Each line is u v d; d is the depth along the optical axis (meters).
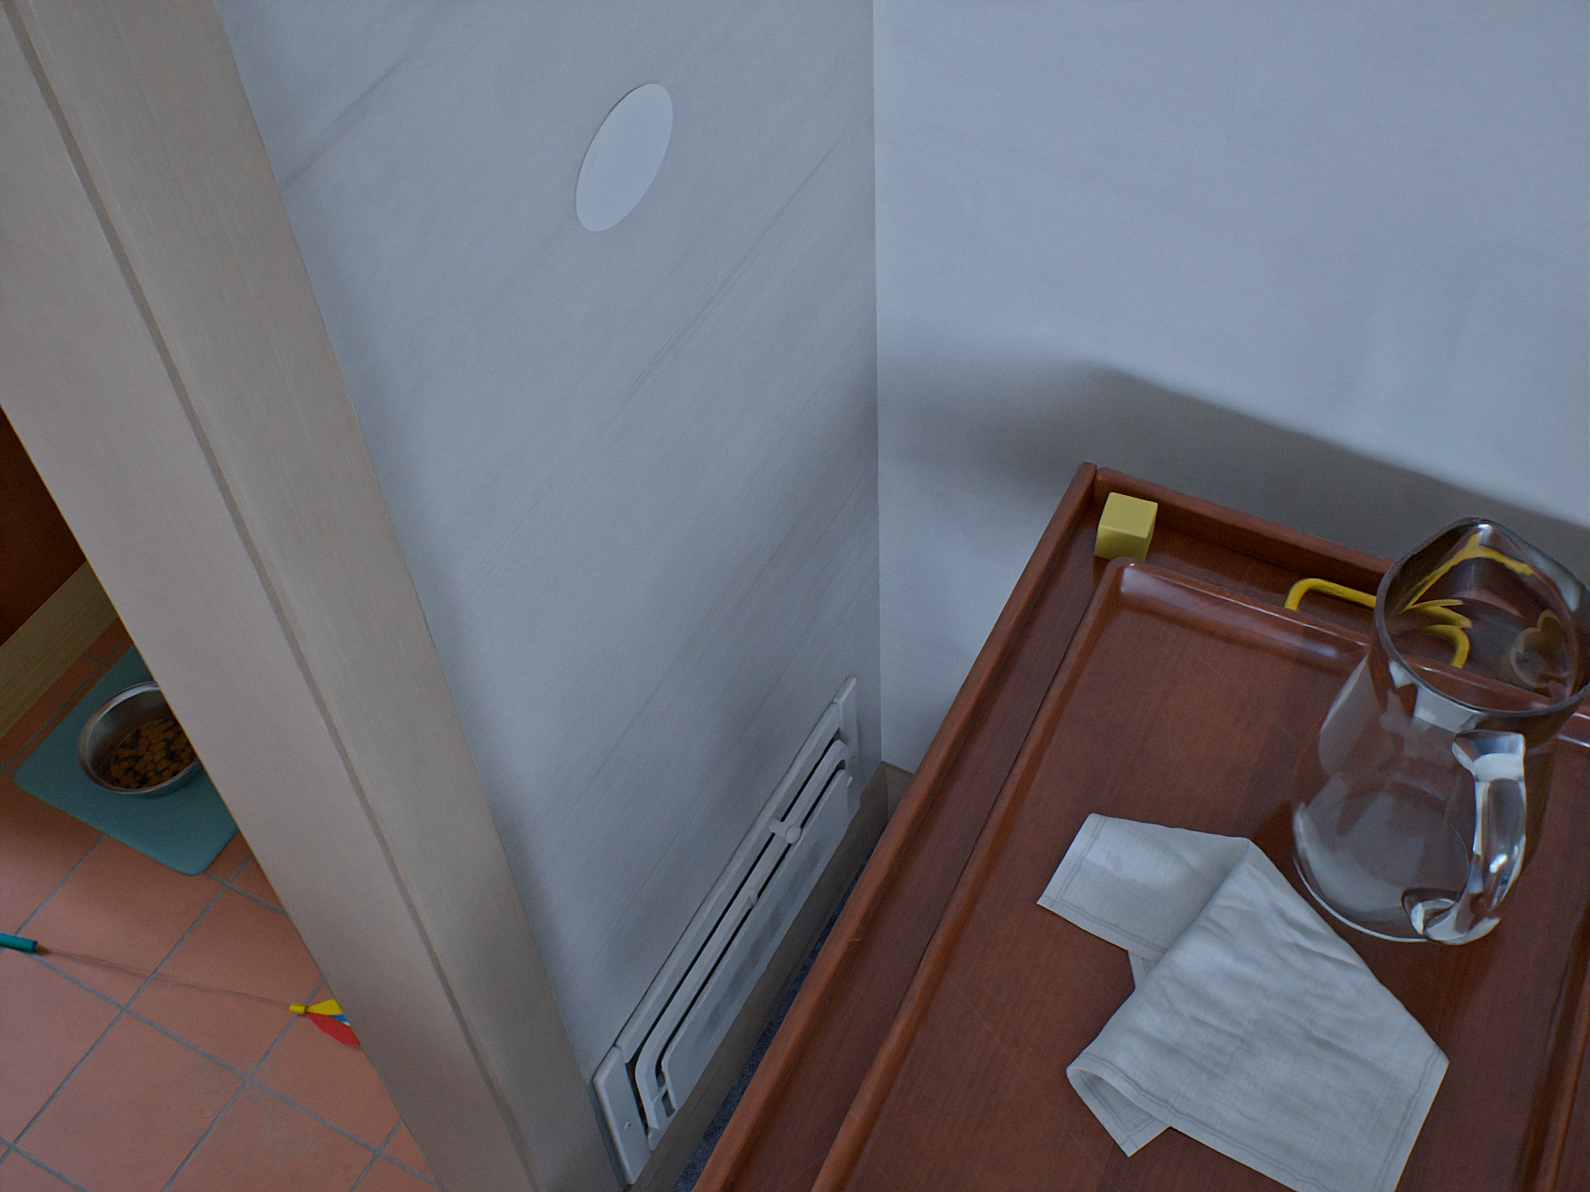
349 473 0.750
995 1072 0.917
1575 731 1.020
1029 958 0.956
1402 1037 0.910
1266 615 1.063
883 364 1.336
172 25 0.574
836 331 1.240
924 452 1.388
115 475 0.741
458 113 0.755
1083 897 0.975
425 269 0.774
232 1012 1.717
